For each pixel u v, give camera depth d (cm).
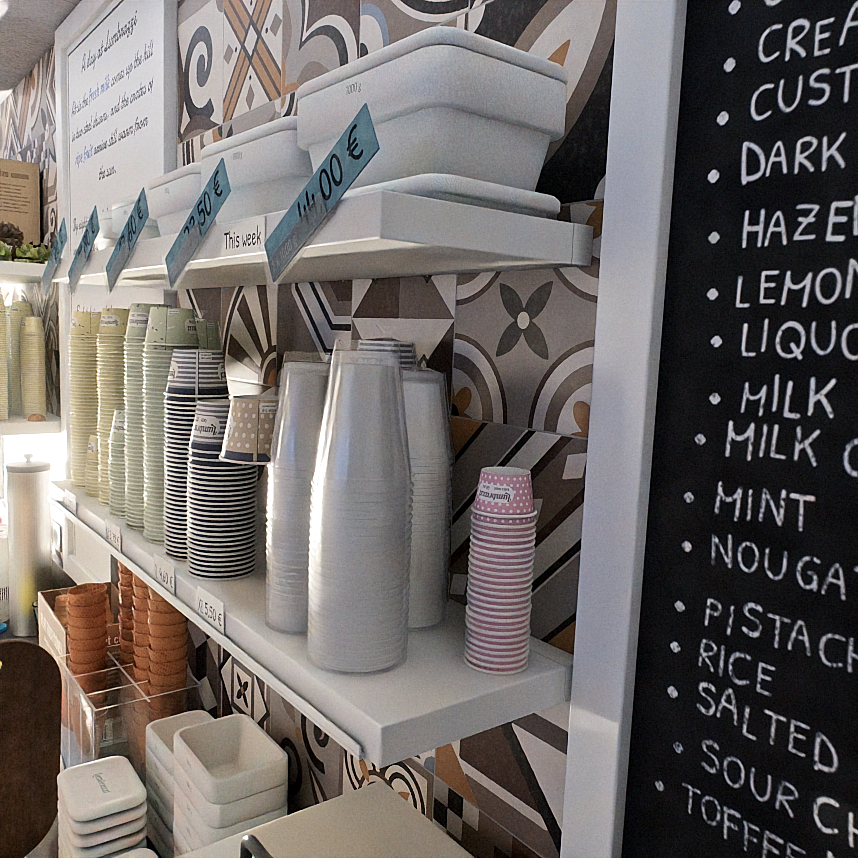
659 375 66.6
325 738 117.3
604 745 71.0
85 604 150.4
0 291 310.6
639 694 69.7
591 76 72.3
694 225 63.4
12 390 242.8
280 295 122.7
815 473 56.4
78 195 209.8
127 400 115.7
